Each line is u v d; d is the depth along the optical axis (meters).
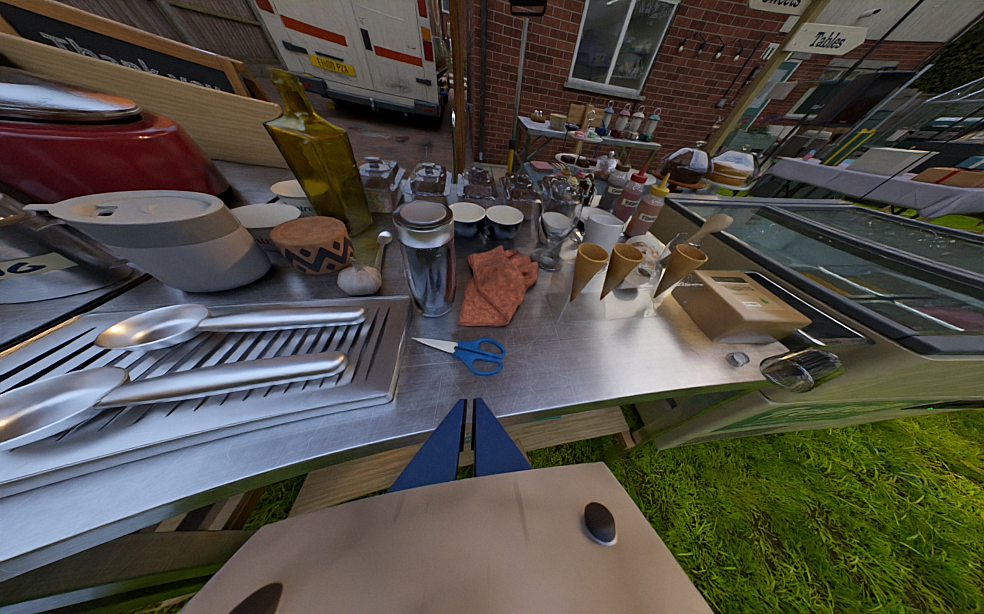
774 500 0.995
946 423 1.411
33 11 1.097
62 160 0.388
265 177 0.617
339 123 3.890
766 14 3.244
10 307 0.321
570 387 0.322
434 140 4.146
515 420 0.303
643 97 3.464
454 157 1.883
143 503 0.218
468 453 0.666
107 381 0.246
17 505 0.220
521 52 1.278
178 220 0.296
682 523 0.885
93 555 0.323
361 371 0.277
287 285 0.380
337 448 0.243
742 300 0.415
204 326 0.276
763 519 0.947
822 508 1.017
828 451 1.162
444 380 0.304
